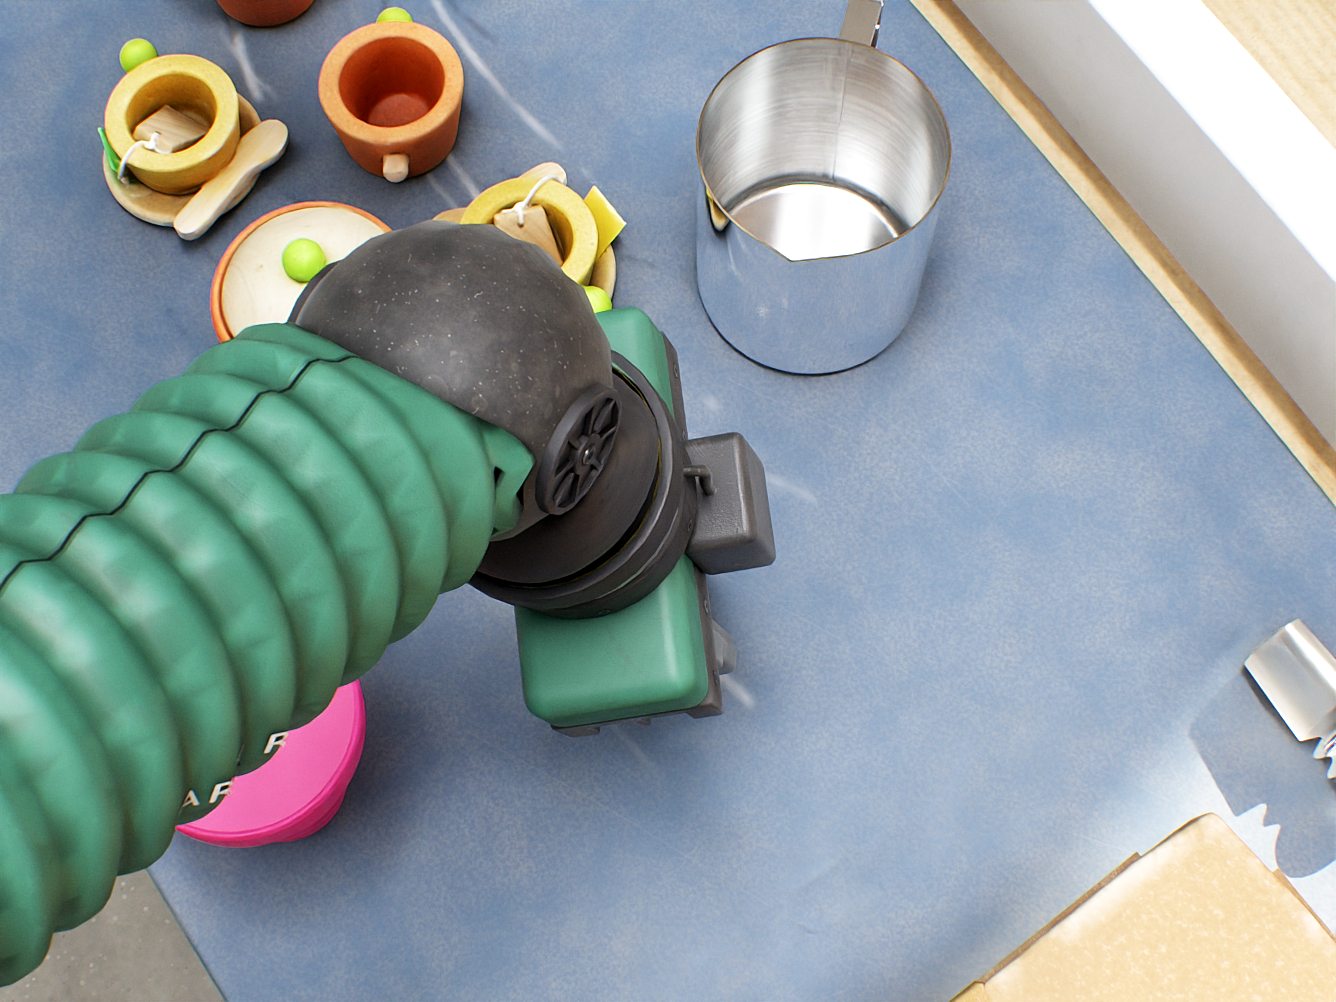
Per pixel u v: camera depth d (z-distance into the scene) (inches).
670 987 28.31
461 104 33.17
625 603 22.02
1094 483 30.81
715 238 28.93
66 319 31.93
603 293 30.47
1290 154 30.06
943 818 29.09
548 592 20.59
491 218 30.93
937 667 29.86
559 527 18.92
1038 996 22.03
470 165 32.78
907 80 28.92
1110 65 31.63
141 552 13.97
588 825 29.11
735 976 28.36
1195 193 31.56
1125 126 32.31
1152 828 29.00
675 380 24.24
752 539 22.50
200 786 14.43
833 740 29.50
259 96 33.28
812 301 28.93
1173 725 29.51
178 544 14.26
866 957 28.43
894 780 29.29
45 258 32.31
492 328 16.93
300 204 29.54
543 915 28.68
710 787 29.28
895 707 29.66
